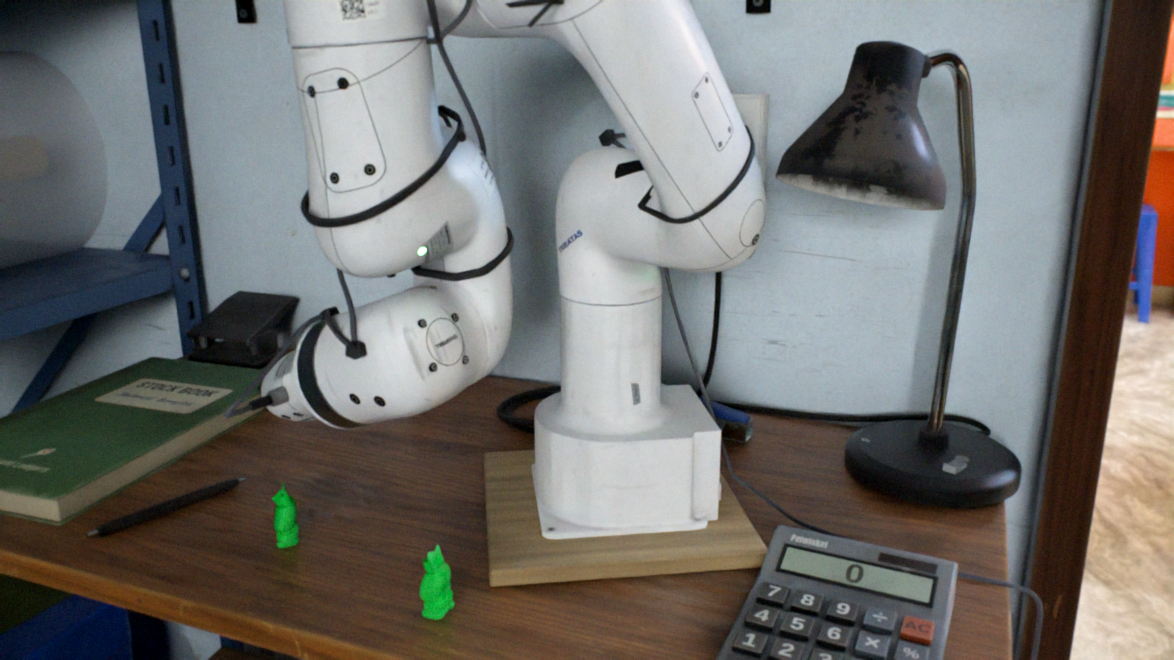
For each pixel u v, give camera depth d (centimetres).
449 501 80.8
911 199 71.0
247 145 118.9
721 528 72.9
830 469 86.3
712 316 101.1
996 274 89.1
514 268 108.8
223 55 116.7
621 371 71.1
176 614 67.3
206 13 116.0
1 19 129.4
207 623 66.2
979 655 59.9
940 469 80.3
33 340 144.2
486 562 71.2
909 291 92.6
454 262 62.1
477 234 60.0
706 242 60.8
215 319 117.1
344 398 59.5
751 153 60.0
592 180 67.6
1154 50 74.2
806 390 99.2
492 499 77.9
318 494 82.2
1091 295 80.5
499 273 61.7
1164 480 252.6
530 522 74.1
